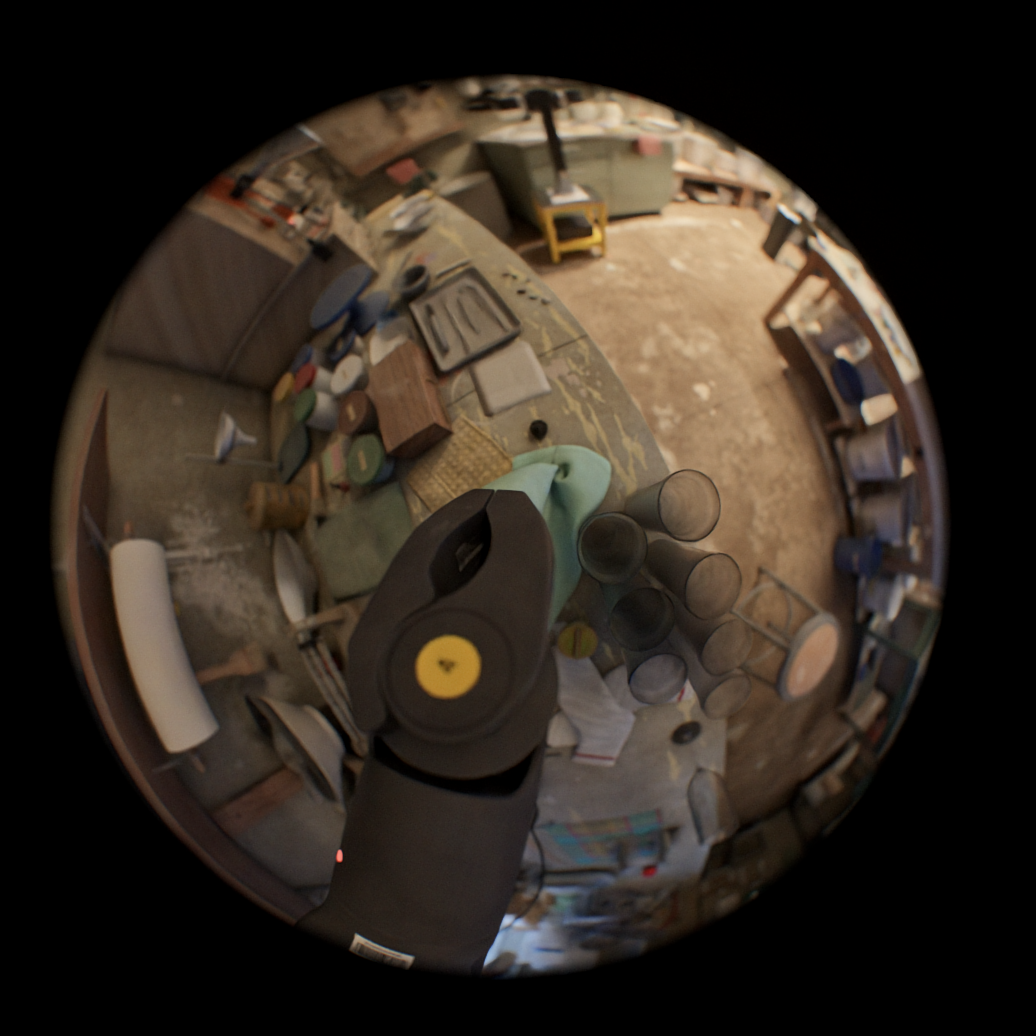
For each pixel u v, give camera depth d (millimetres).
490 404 357
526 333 335
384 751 71
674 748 284
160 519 222
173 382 234
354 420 383
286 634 331
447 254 370
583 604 332
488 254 344
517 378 343
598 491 289
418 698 58
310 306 406
